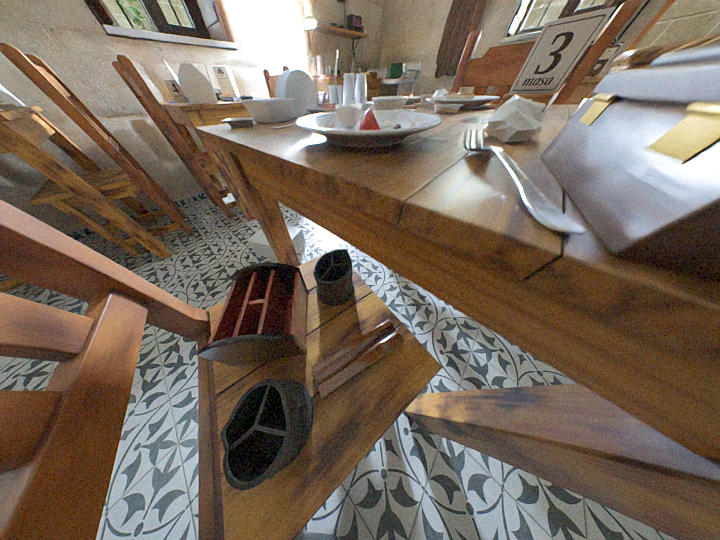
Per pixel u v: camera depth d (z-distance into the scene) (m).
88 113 0.959
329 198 0.206
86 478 0.139
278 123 0.350
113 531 0.447
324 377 0.279
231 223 1.426
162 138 1.343
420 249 0.153
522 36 1.592
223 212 1.560
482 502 0.457
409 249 0.162
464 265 0.131
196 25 1.412
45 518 0.118
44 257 0.181
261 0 1.366
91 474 0.142
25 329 0.148
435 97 0.528
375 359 0.291
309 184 0.165
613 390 0.110
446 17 1.833
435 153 0.171
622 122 0.088
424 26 1.971
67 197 0.866
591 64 0.489
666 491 0.113
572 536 0.426
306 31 1.665
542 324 0.116
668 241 0.057
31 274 0.184
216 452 0.255
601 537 0.426
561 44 0.273
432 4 1.850
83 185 0.784
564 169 0.114
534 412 0.190
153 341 0.766
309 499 0.206
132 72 0.822
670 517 0.122
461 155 0.164
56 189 0.896
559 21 0.265
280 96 0.404
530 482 0.478
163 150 1.377
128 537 0.440
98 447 0.151
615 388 0.108
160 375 0.674
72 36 0.956
